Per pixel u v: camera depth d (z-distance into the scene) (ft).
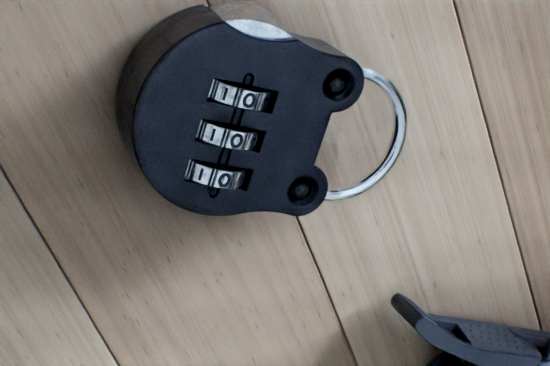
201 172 0.524
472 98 0.627
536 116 0.652
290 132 0.537
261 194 0.547
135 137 0.505
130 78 0.514
